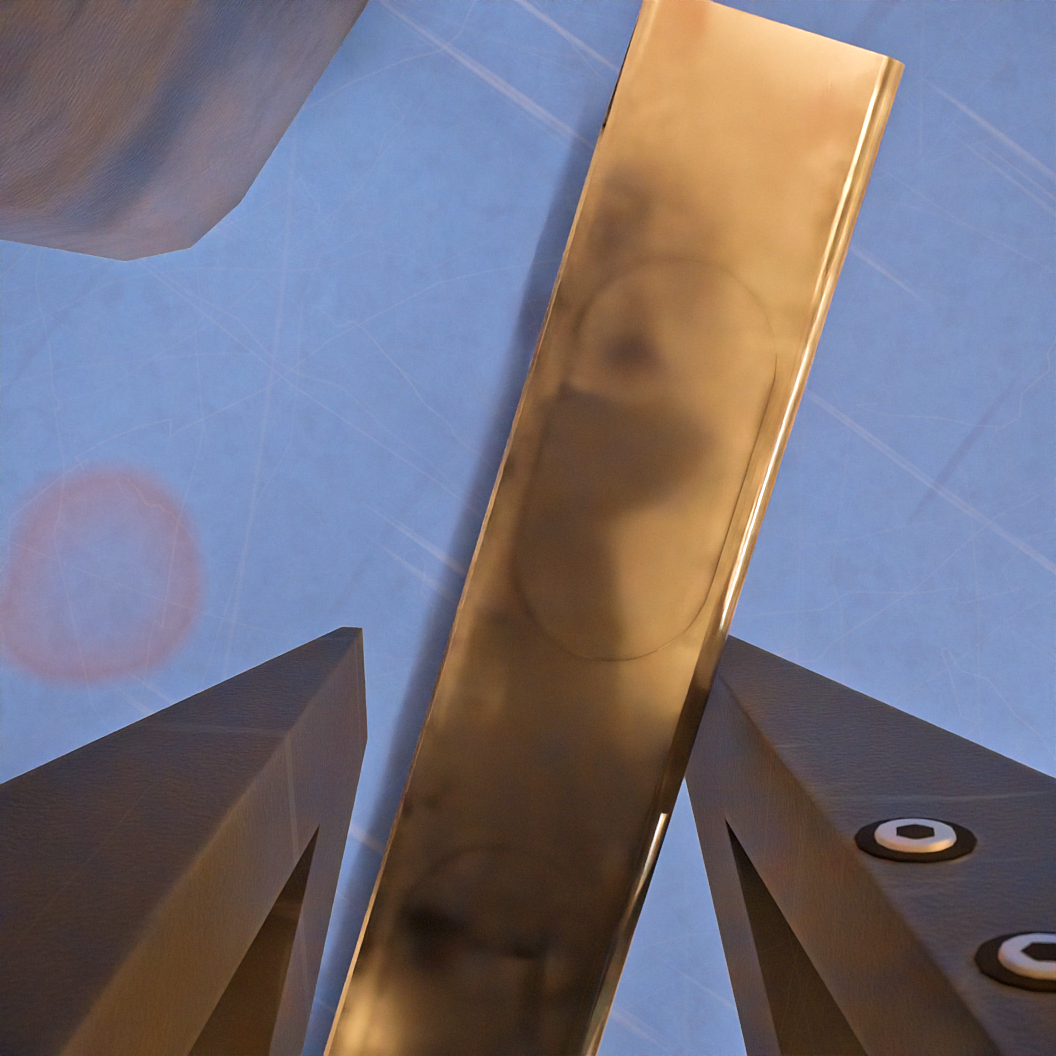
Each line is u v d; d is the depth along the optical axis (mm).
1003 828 99
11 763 194
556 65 188
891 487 191
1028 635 193
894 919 89
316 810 128
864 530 192
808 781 107
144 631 192
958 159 189
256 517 191
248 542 192
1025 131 188
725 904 132
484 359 190
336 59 188
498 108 188
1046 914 88
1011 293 190
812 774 108
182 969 95
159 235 164
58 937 87
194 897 96
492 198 189
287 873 120
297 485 191
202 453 191
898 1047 90
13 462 191
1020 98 188
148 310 190
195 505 191
